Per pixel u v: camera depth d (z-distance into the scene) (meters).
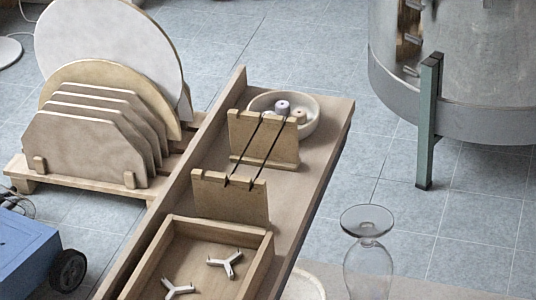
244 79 1.400
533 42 2.581
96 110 2.842
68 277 2.671
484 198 2.906
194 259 1.121
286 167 1.249
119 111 2.830
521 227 2.796
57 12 2.905
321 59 3.575
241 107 1.373
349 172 3.041
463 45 2.634
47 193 3.046
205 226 1.128
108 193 3.028
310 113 1.341
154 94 2.920
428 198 2.921
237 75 1.375
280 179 1.240
